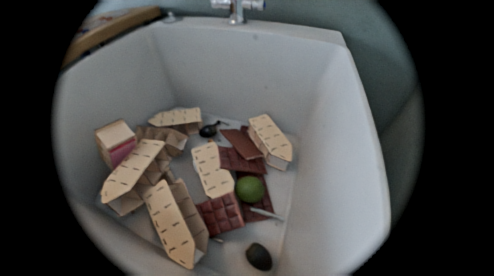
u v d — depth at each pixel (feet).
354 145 0.617
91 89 1.162
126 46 1.363
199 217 1.120
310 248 0.678
